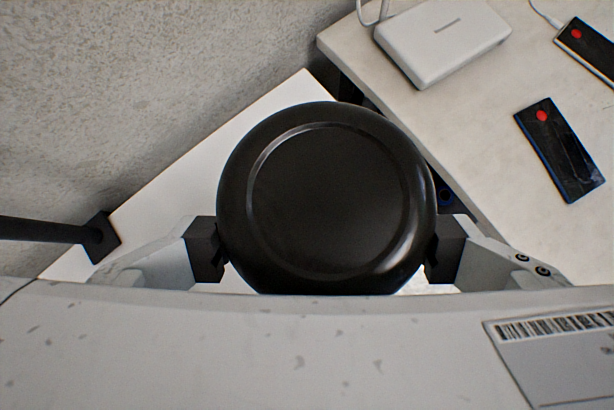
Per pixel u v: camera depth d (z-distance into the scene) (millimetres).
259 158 86
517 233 377
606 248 363
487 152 401
